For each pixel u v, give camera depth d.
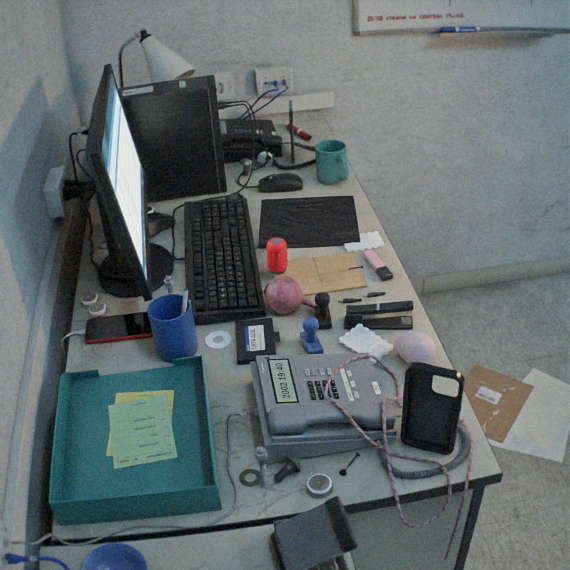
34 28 1.481
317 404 1.085
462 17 2.036
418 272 2.591
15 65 1.302
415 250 2.532
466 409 1.154
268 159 1.914
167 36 1.950
